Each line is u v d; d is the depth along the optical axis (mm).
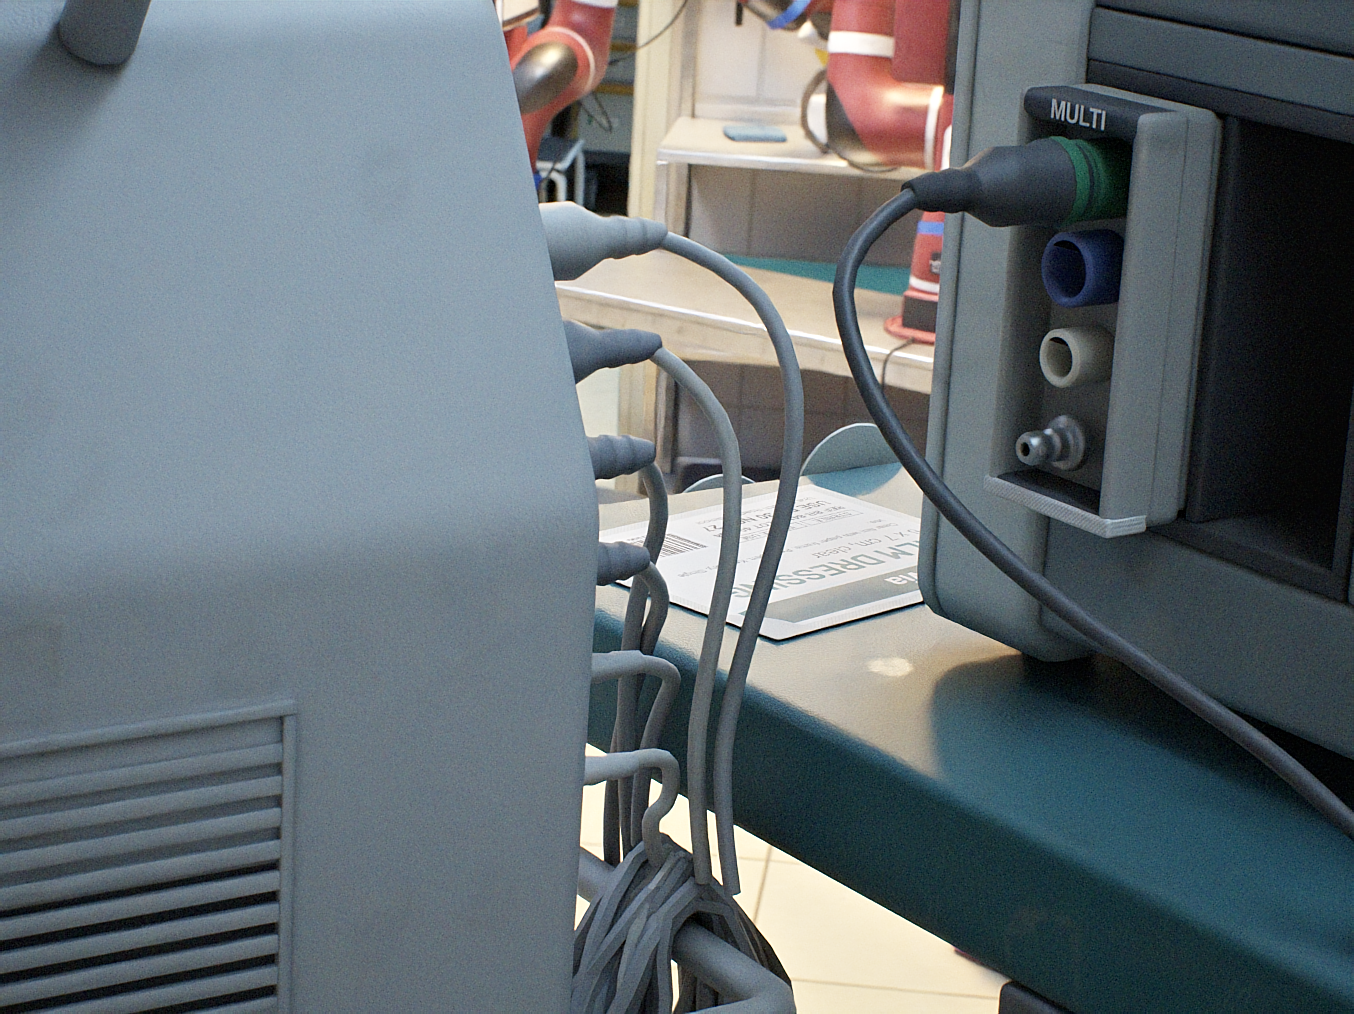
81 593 614
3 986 627
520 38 5576
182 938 646
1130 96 753
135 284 631
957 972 4456
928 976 4438
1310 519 774
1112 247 752
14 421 612
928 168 5208
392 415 654
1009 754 778
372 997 678
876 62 5194
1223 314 752
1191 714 814
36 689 614
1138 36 760
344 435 648
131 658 623
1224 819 744
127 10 625
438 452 658
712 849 4843
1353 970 664
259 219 648
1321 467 786
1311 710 741
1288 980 670
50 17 636
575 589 677
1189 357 754
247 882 651
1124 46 765
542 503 668
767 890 4702
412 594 655
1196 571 766
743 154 5723
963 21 806
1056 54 780
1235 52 736
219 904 650
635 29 9464
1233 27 736
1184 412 758
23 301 618
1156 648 780
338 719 654
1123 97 752
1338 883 710
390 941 676
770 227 6146
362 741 658
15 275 619
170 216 638
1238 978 682
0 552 605
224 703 638
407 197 667
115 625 619
